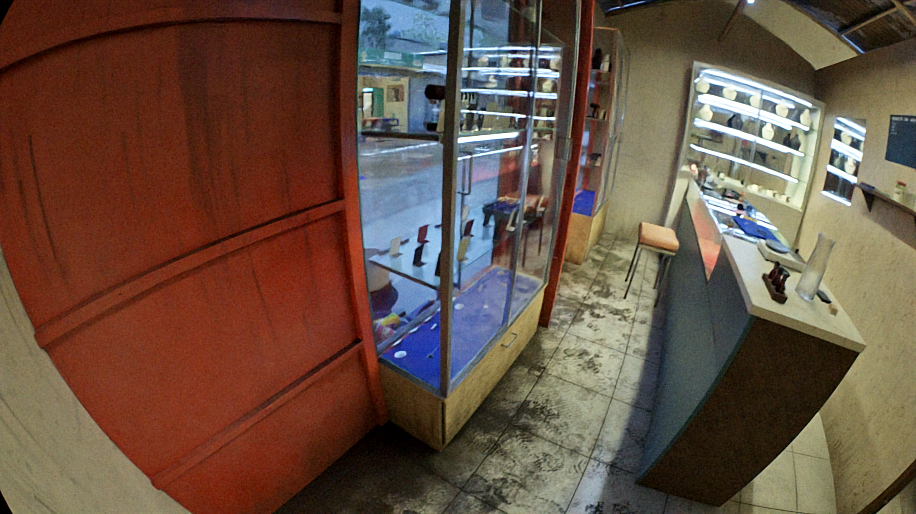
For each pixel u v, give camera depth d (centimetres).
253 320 70.6
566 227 169.5
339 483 102.2
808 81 172.3
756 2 169.9
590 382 159.9
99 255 33.9
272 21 50.3
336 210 83.0
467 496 103.4
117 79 27.8
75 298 29.5
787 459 92.5
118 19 21.3
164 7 29.0
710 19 209.9
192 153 47.4
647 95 283.4
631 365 170.6
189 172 48.1
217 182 54.3
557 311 218.9
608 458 117.4
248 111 55.1
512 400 149.4
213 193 54.2
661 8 233.3
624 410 141.4
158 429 47.3
